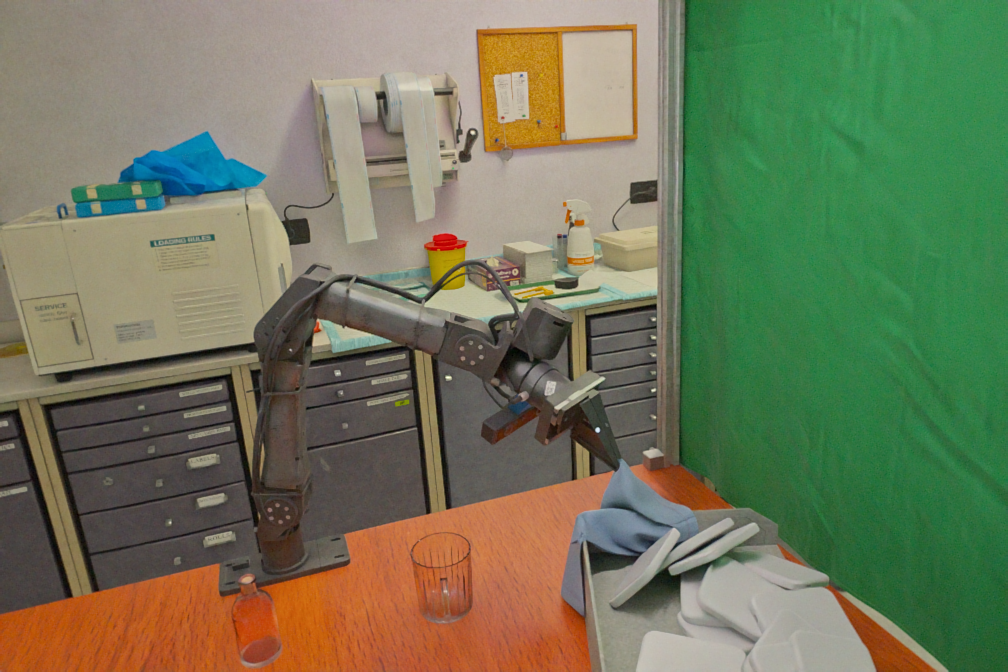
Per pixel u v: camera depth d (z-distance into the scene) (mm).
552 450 2321
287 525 1016
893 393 832
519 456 2281
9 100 2032
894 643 857
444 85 2391
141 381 1849
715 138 1072
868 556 906
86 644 943
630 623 815
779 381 1015
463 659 876
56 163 2109
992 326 695
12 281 1689
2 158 2062
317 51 2263
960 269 723
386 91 2200
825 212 878
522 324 929
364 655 892
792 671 684
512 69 2472
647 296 2280
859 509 906
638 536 908
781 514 1059
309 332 970
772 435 1052
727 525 879
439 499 2239
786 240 954
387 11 2300
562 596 951
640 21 2590
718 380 1157
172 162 1847
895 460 845
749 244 1027
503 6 2416
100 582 1952
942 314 752
